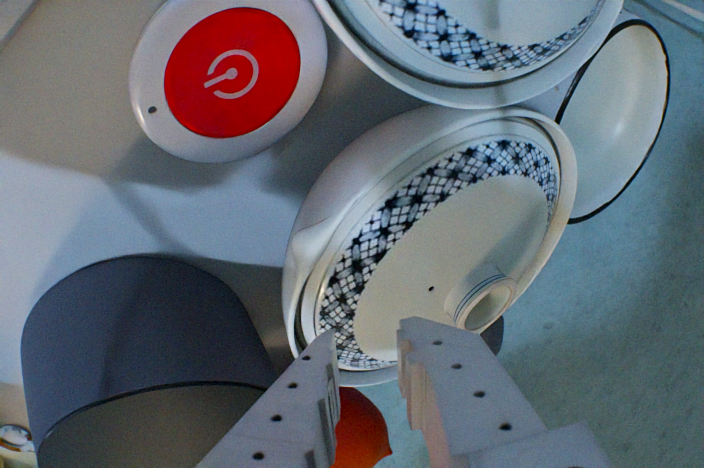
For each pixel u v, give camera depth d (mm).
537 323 353
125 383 114
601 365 311
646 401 278
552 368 334
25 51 89
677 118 322
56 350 120
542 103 167
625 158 240
